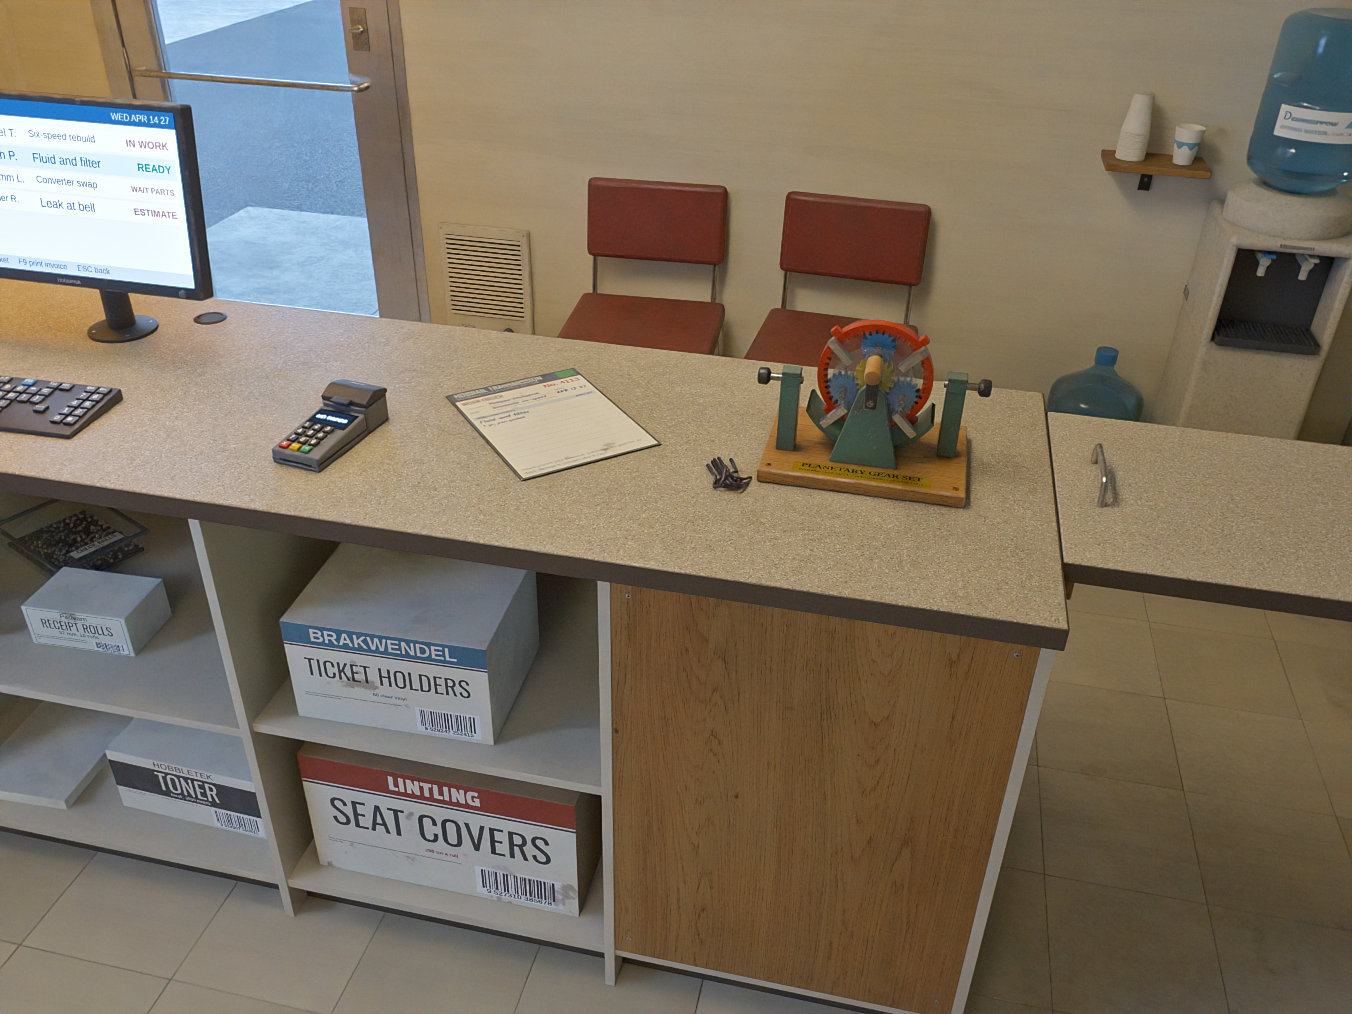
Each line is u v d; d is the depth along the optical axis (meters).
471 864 2.006
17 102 1.815
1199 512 1.623
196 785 2.119
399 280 3.776
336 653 1.801
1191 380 3.036
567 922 2.009
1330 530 1.590
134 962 2.036
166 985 1.999
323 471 1.666
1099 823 2.364
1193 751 2.551
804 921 1.817
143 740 2.157
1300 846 2.323
